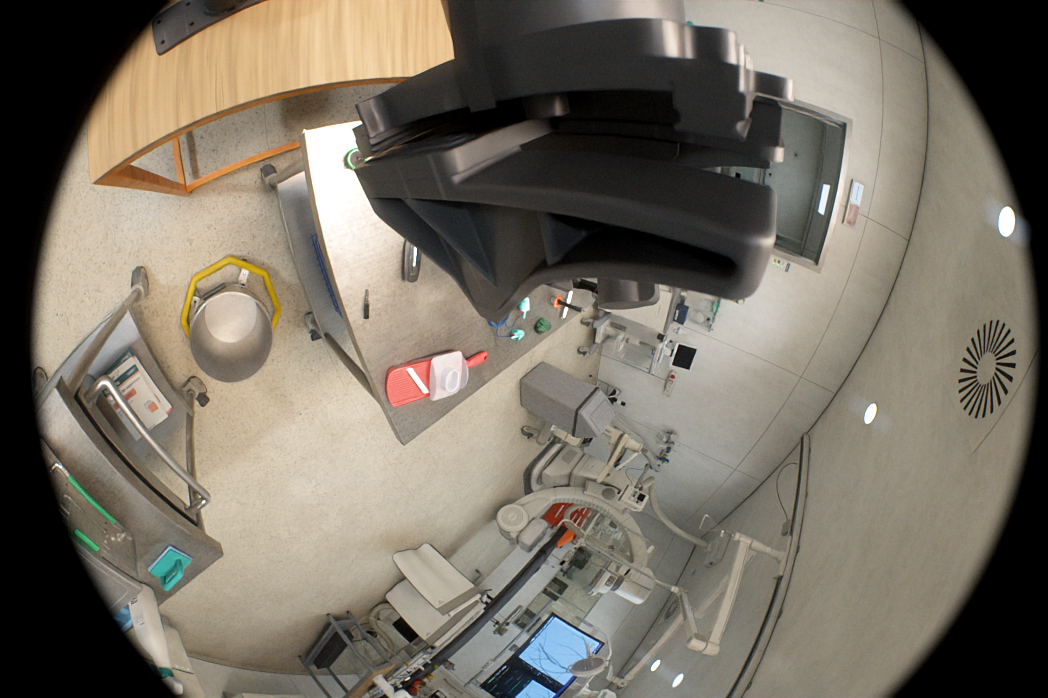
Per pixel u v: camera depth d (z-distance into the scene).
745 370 2.874
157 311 0.504
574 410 2.475
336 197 0.344
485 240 0.089
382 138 0.061
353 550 1.730
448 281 0.585
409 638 2.005
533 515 3.379
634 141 0.084
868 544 0.771
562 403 2.534
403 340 0.549
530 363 2.814
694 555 4.268
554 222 0.054
